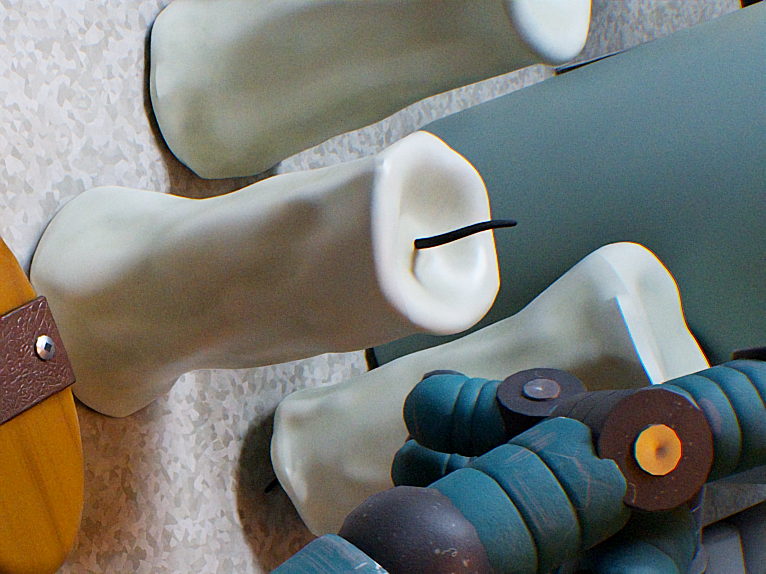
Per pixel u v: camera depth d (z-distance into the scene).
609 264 0.374
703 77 0.406
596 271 0.375
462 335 0.459
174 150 0.430
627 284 0.371
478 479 0.197
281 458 0.429
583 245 0.422
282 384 0.461
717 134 0.394
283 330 0.343
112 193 0.393
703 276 0.395
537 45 0.359
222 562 0.437
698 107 0.401
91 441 0.405
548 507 0.194
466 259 0.335
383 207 0.314
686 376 0.205
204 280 0.352
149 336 0.369
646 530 0.210
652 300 0.384
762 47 0.396
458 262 0.335
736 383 0.201
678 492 0.197
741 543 0.777
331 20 0.387
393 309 0.320
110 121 0.418
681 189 0.399
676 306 0.395
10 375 0.331
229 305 0.348
